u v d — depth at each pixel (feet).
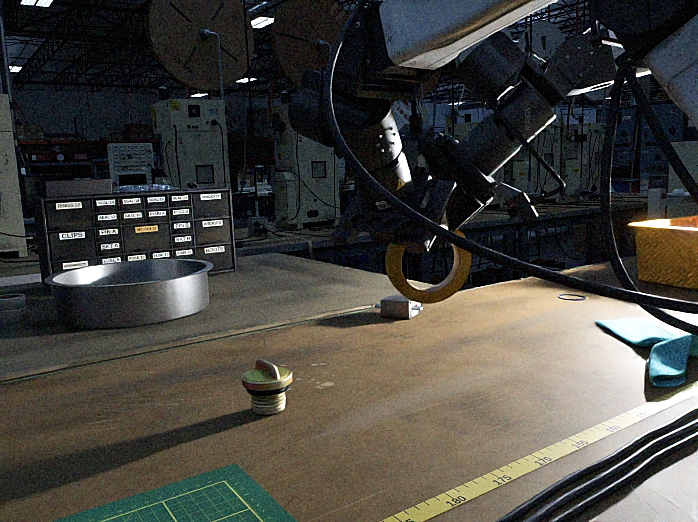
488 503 1.485
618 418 1.932
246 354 2.755
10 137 9.209
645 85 36.499
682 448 1.723
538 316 3.217
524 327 3.014
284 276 4.692
